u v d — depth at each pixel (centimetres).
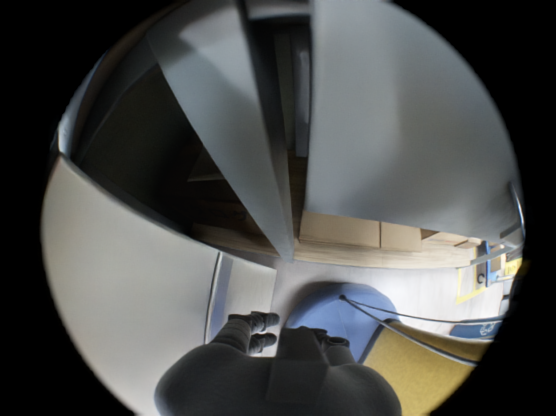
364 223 50.9
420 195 5.2
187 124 52.4
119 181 27.4
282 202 13.4
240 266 21.4
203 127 6.0
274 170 8.9
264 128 6.0
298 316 48.7
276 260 72.2
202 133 6.3
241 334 8.1
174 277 8.5
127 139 25.8
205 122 5.7
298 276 68.5
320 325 44.3
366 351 35.9
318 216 53.5
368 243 48.2
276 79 5.7
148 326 5.2
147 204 41.8
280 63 34.4
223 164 8.8
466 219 5.0
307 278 67.7
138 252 5.5
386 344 29.7
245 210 38.4
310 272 68.6
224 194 36.0
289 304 64.0
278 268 70.7
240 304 22.3
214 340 6.2
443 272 55.7
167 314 7.2
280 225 18.6
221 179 37.9
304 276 68.2
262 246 59.0
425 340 16.8
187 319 9.4
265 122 5.7
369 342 38.2
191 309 10.1
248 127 5.9
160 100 32.1
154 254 6.7
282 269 70.3
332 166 5.4
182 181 39.7
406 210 6.8
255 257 73.5
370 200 6.9
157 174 44.2
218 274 15.0
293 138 70.8
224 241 61.1
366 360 32.7
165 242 7.7
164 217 47.0
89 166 12.6
